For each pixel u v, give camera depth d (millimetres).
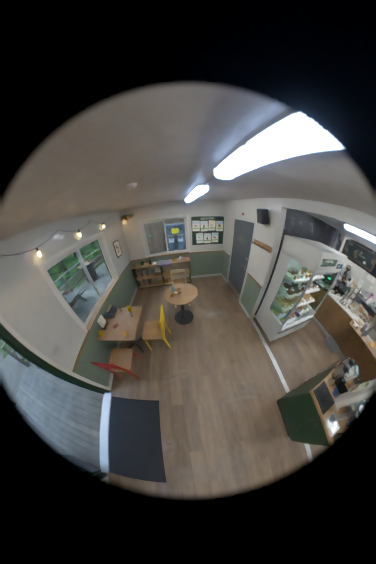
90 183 389
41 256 617
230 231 2833
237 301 3013
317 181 263
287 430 602
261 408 1049
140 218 2658
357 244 855
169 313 2819
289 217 1171
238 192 1279
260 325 2257
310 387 675
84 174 267
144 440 759
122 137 145
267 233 1536
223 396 1329
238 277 2854
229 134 176
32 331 458
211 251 3534
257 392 1274
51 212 446
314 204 618
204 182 896
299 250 1122
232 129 147
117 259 2501
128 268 3135
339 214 397
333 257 835
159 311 2884
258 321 2334
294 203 864
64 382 1164
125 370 1255
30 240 444
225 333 2282
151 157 335
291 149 109
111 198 927
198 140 231
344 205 298
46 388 860
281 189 686
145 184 774
